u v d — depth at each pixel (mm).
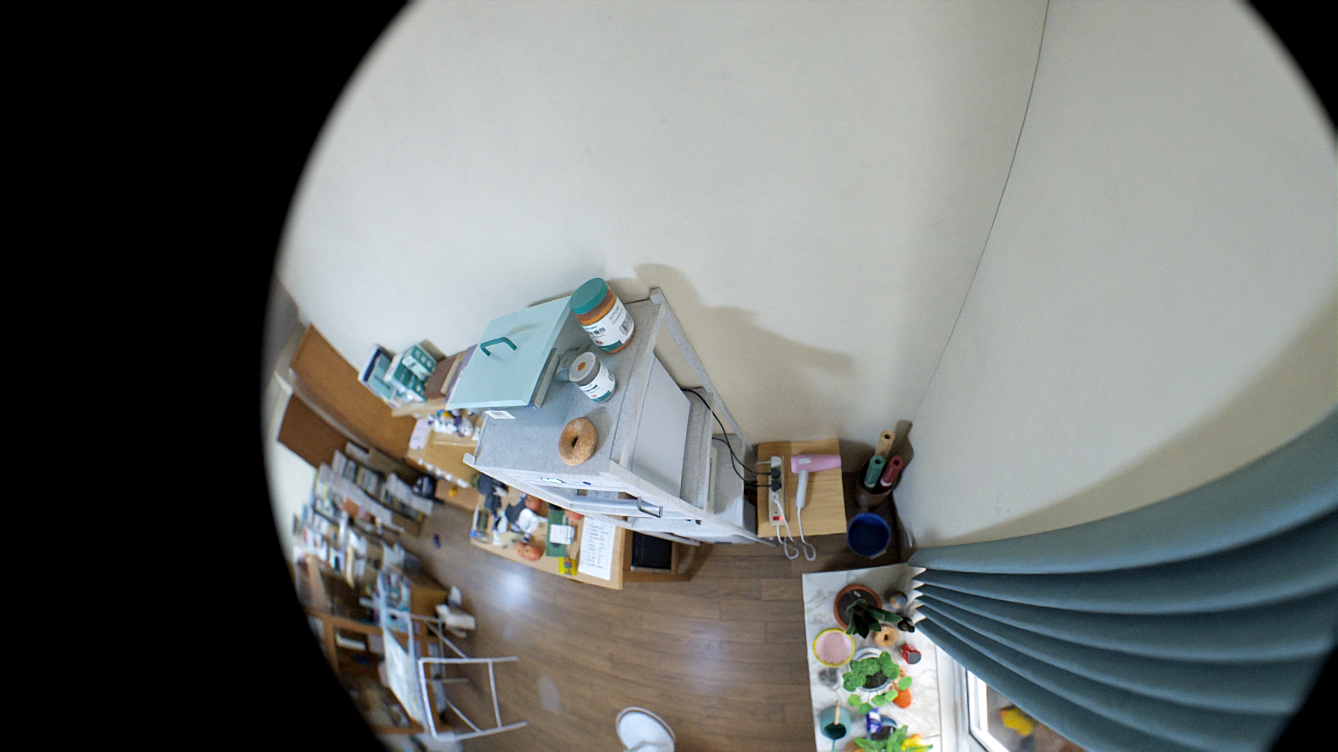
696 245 527
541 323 429
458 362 559
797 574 1584
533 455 421
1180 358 187
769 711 1147
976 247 571
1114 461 289
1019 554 355
